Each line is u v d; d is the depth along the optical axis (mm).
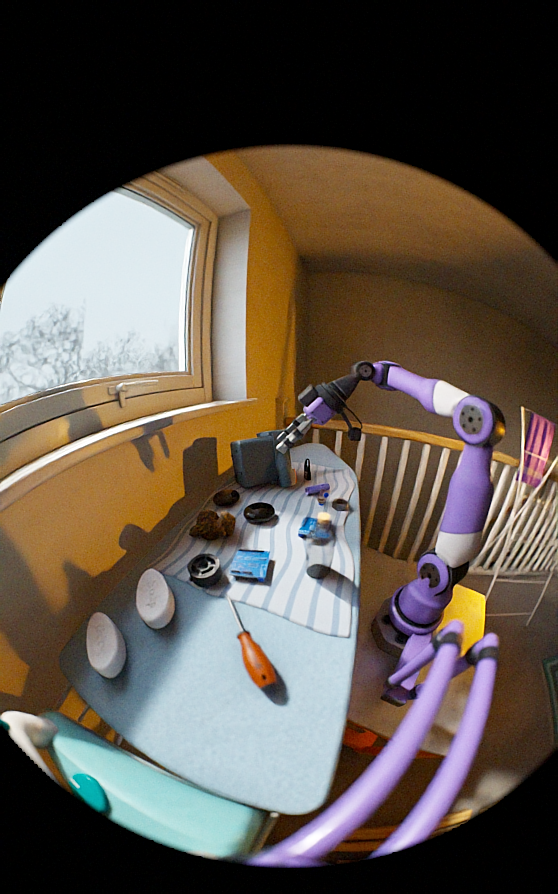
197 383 680
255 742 116
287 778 82
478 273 480
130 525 358
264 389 917
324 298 1327
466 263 451
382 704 256
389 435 1039
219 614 252
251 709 148
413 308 1156
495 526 1090
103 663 132
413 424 1723
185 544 370
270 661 200
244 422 792
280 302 850
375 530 2381
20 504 131
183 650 199
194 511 472
